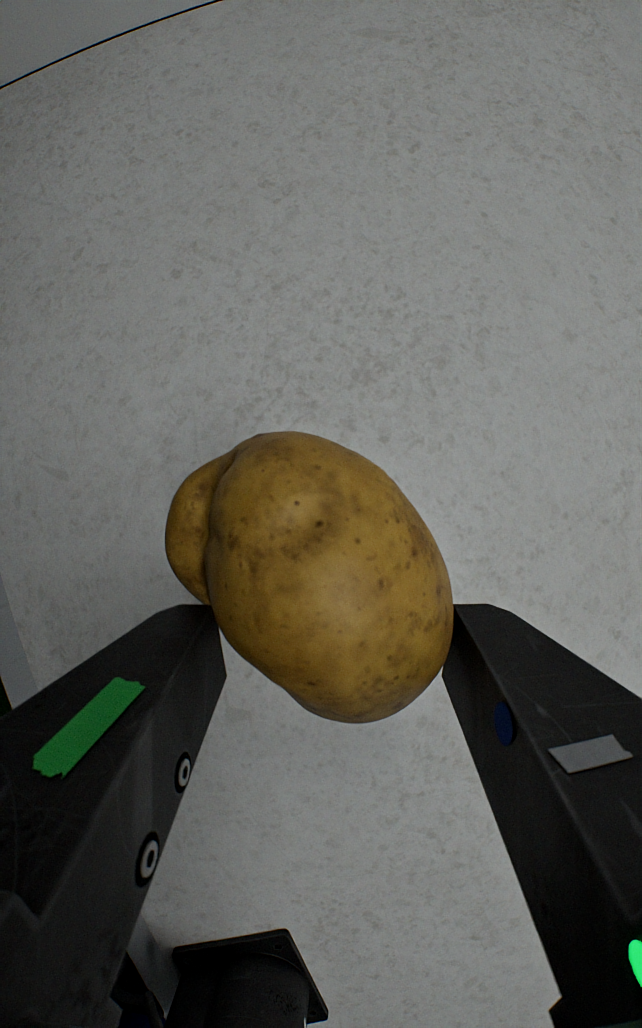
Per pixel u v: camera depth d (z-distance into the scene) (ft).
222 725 0.650
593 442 0.644
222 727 0.650
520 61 0.657
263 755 0.648
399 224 0.656
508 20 0.659
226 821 0.647
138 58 0.674
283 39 0.668
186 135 0.668
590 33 0.655
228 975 0.588
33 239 0.671
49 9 0.586
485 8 0.661
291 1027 0.519
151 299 0.663
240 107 0.667
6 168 0.676
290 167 0.662
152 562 0.656
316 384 0.654
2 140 0.678
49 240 0.670
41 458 0.663
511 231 0.652
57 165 0.673
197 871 0.647
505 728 0.197
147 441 0.659
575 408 0.646
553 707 0.191
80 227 0.669
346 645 0.203
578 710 0.187
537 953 0.631
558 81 0.655
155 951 0.655
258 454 0.241
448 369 0.651
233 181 0.664
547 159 0.653
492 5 0.661
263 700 0.649
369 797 0.643
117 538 0.657
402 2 0.665
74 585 0.658
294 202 0.661
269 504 0.220
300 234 0.659
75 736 0.168
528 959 0.631
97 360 0.663
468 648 0.271
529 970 0.630
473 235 0.653
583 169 0.651
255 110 0.666
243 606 0.211
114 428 0.660
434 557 0.254
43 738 0.165
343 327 0.655
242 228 0.662
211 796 0.648
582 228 0.650
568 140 0.653
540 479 0.645
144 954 0.656
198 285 0.661
